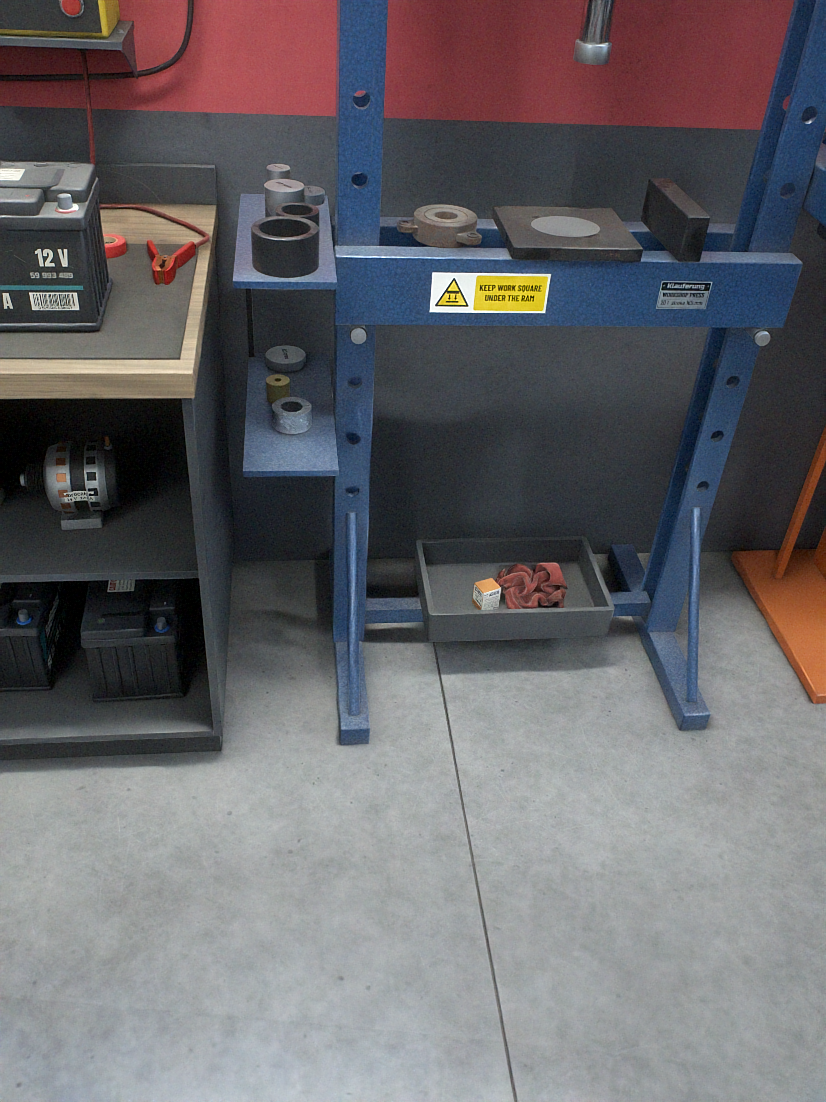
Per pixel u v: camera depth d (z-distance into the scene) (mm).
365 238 1633
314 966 1639
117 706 1926
